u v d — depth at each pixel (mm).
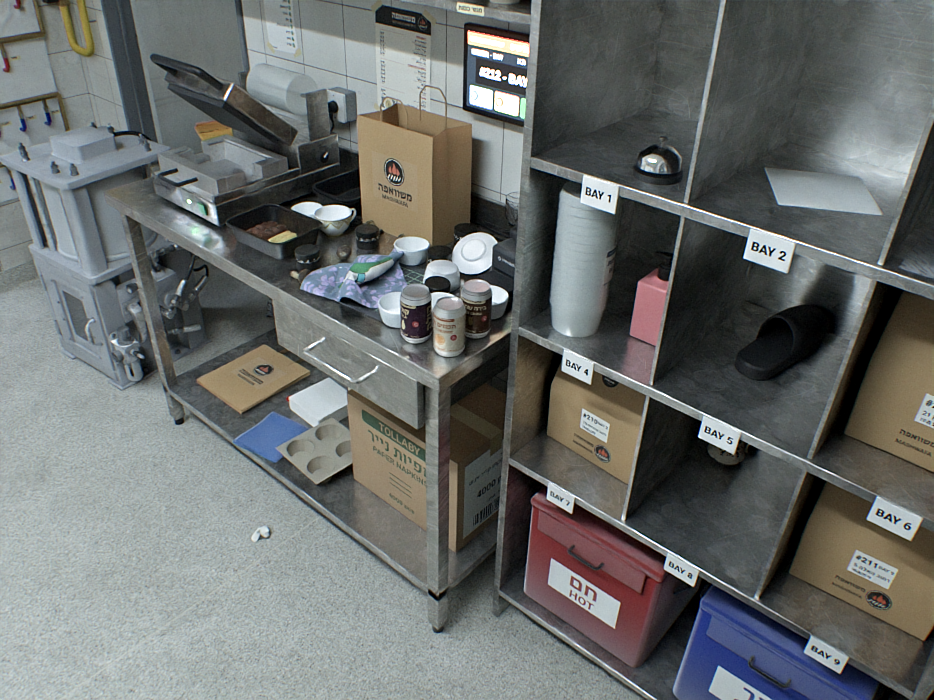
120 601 2092
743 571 1483
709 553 1520
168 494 2441
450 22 1888
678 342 1408
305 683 1904
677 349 1419
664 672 1819
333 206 2032
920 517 1125
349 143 2346
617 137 1443
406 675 1930
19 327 3240
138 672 1913
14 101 3158
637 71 1513
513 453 1755
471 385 1731
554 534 1795
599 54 1384
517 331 1552
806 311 1472
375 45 2095
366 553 2261
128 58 3144
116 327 2783
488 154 1988
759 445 1272
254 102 1966
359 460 2197
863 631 1368
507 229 2024
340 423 2481
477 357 1575
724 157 1231
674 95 1564
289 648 1987
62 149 2589
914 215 1081
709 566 1492
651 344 1498
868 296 1056
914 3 1213
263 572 2192
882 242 1087
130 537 2286
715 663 1621
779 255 1105
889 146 1330
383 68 2110
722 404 1345
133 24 3117
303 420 2489
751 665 1503
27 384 2906
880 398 1212
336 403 2488
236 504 2413
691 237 1254
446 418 1623
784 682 1494
